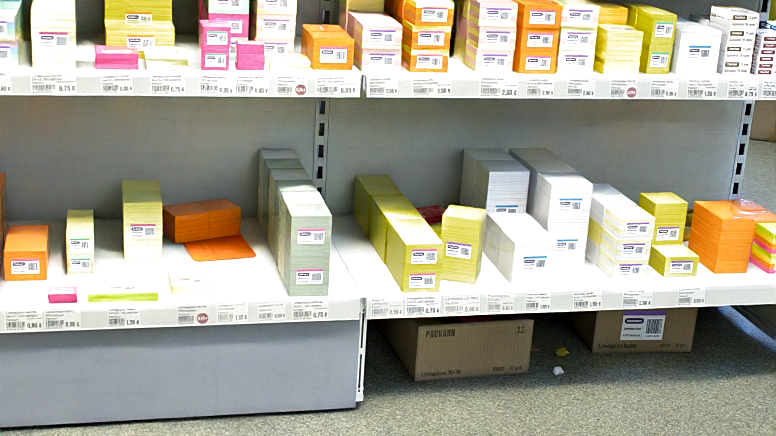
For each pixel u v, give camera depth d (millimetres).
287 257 2273
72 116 2538
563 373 2597
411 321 2517
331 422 2325
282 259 2339
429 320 2667
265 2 2274
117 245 2471
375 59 2263
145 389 2251
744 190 4048
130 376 2236
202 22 2208
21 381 2190
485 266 2481
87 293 2170
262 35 2294
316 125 2666
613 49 2363
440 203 2797
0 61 2123
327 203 2733
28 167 2552
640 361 2680
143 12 2314
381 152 2723
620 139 2850
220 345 2257
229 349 2264
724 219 2484
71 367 2203
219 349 2259
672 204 2524
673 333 2720
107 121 2558
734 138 2920
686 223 2802
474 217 2351
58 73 2116
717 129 2901
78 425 2255
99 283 2218
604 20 2430
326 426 2308
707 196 2955
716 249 2510
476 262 2365
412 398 2442
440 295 2318
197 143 2619
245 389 2299
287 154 2612
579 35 2359
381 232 2476
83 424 2260
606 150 2851
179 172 2631
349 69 2269
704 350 2758
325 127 2672
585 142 2832
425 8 2251
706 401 2508
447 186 2787
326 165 2704
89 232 2299
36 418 2220
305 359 2307
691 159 2911
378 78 2252
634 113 2836
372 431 2300
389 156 2730
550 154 2668
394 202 2530
